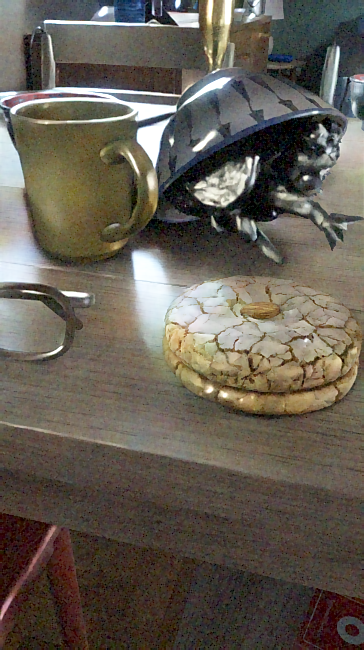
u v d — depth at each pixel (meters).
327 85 1.069
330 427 0.271
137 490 0.268
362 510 0.239
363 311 0.370
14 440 0.274
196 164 0.398
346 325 0.288
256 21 2.427
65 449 0.268
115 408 0.280
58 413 0.276
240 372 0.260
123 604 1.019
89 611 1.006
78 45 1.171
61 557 0.656
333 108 0.394
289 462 0.251
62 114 0.433
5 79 1.545
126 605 1.017
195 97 0.402
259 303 0.299
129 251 0.444
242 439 0.263
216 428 0.269
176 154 0.391
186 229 0.486
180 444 0.259
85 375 0.303
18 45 1.580
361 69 1.062
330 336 0.276
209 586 0.534
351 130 0.830
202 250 0.448
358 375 0.308
